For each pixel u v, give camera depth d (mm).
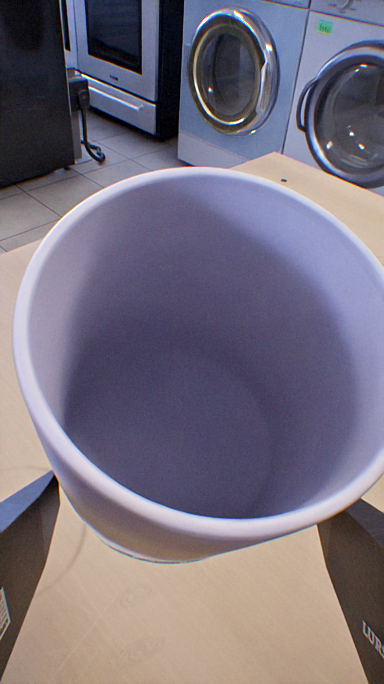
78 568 253
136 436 155
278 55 1997
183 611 241
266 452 154
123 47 2879
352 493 71
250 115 2173
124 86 2854
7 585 93
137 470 150
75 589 245
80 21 2881
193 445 156
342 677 223
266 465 152
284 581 254
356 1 1675
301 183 617
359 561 94
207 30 2132
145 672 220
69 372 126
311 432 121
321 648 232
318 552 267
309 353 122
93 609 239
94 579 249
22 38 2037
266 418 156
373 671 90
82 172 2559
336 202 583
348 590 99
